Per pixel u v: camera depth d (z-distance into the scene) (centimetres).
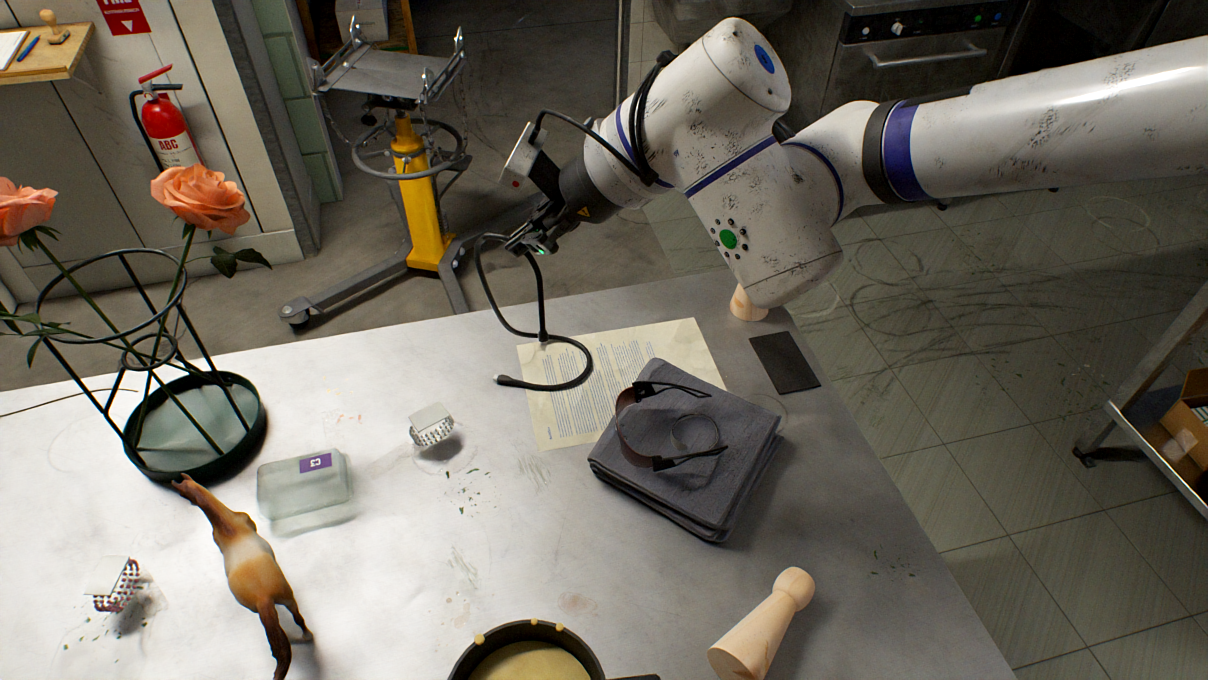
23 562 90.4
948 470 208.3
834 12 230.8
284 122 253.2
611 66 375.5
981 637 85.6
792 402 109.5
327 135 280.6
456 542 93.0
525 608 87.2
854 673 82.6
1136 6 258.3
